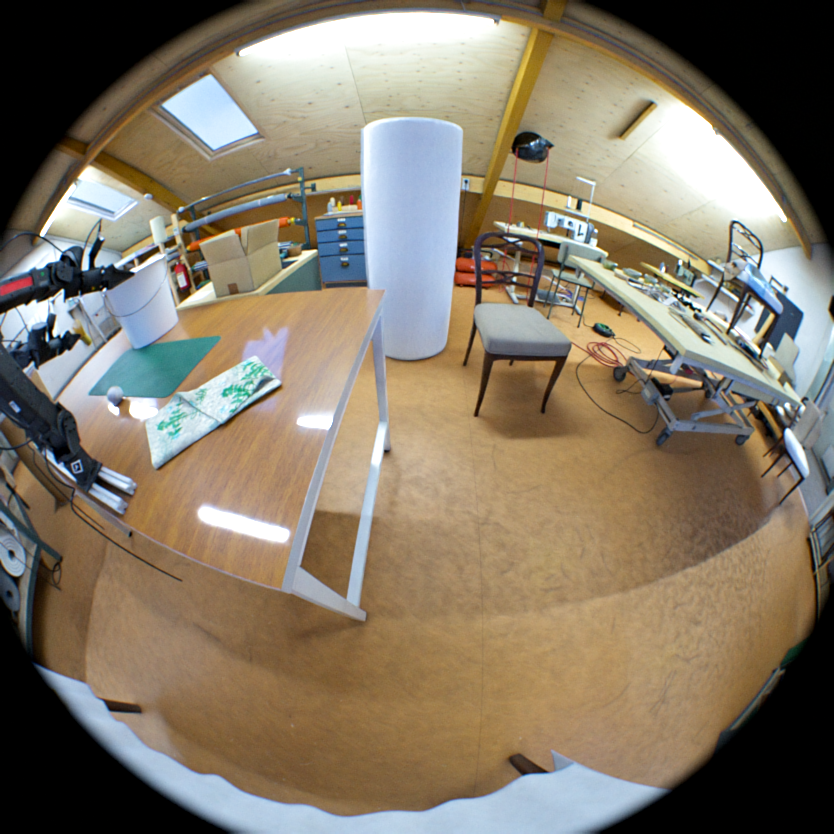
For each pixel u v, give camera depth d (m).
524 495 1.169
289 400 0.448
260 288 0.926
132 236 2.126
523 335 1.191
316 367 0.513
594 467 1.266
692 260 2.240
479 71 0.795
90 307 2.070
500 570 0.939
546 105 1.001
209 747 0.271
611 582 0.847
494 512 1.115
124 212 1.491
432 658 0.713
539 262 1.302
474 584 0.905
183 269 2.378
